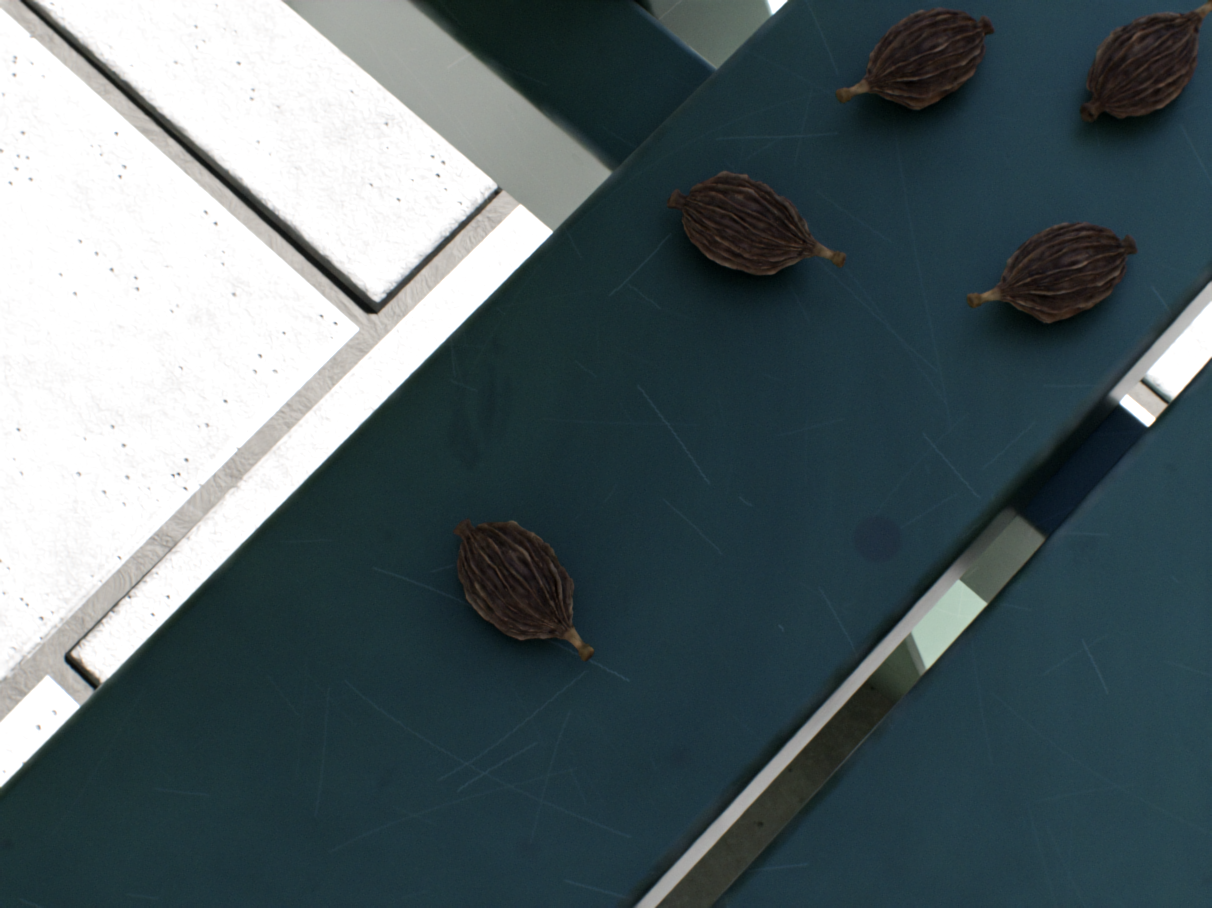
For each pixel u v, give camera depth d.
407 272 1.203
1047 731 0.701
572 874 0.691
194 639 0.709
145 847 0.693
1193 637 0.708
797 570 0.714
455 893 0.690
